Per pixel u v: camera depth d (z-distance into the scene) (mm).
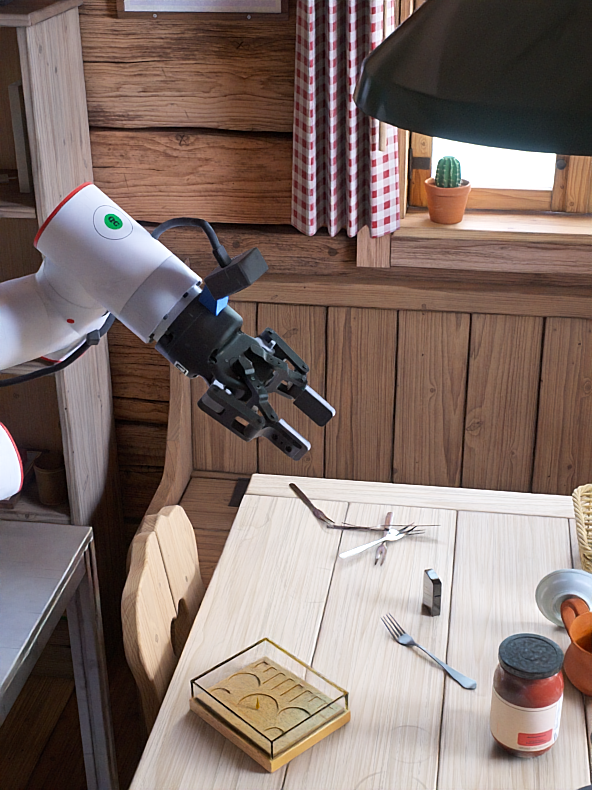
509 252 2293
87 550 1715
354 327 2387
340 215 2250
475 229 2249
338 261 2378
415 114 731
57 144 2165
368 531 1776
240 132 2324
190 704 1418
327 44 2071
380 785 1307
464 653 1513
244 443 2512
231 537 1765
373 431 2456
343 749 1359
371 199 2181
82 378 2382
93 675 1807
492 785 1306
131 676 2646
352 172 2163
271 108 2262
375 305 2345
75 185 2273
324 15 2090
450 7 757
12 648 1477
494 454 2430
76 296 1089
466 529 1778
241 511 1832
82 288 1079
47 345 1120
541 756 1345
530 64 695
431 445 2445
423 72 736
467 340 2359
